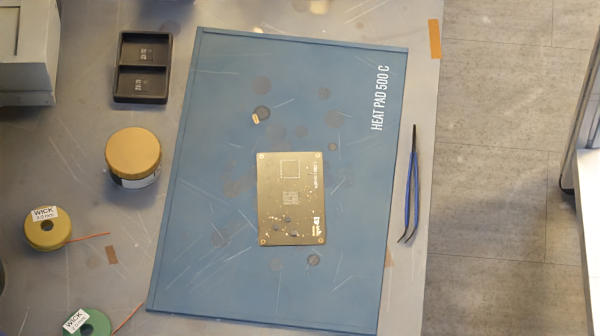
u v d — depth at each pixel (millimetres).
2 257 1549
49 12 1588
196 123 1613
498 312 2377
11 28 1577
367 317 1519
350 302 1526
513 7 2620
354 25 1670
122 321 1520
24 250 1553
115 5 1680
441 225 2441
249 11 1677
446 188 2470
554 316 2374
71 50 1655
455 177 2478
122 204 1575
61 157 1599
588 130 2302
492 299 2386
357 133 1609
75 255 1550
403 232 1563
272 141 1604
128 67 1639
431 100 1630
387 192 1579
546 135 2512
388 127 1612
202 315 1518
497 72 2564
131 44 1656
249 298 1527
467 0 2626
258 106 1622
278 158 1594
